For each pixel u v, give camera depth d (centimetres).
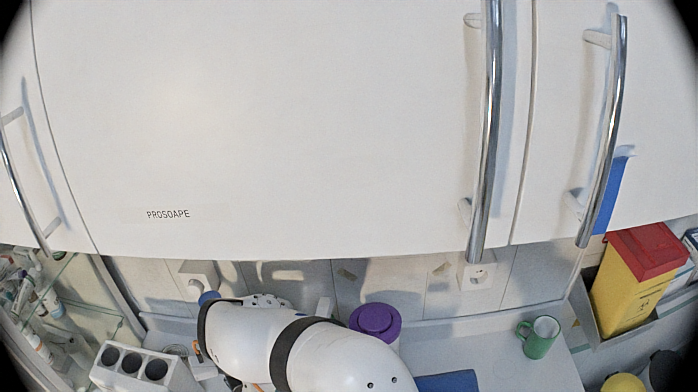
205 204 24.8
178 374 58.4
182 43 18.8
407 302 75.1
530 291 73.9
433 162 22.7
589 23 16.8
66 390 45.0
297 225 25.5
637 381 83.7
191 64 19.6
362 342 23.1
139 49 18.8
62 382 44.8
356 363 21.4
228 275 72.8
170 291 77.4
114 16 17.4
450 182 23.4
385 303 70.2
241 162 23.1
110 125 21.6
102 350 58.6
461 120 21.1
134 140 22.3
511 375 66.7
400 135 21.8
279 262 70.1
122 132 21.9
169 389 53.6
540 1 16.6
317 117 21.4
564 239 65.8
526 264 69.4
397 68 19.7
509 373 67.3
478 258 21.1
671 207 23.8
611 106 15.7
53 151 22.7
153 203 25.0
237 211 25.1
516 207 24.8
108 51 18.7
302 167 23.1
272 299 42.2
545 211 24.4
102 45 18.4
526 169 22.7
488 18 14.1
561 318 80.4
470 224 20.4
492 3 13.6
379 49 19.1
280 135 22.0
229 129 21.9
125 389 50.5
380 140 22.0
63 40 17.7
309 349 24.4
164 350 78.8
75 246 28.4
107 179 24.0
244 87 20.4
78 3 16.3
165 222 25.9
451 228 25.3
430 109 20.9
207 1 17.5
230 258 27.5
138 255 28.1
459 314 77.4
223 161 23.0
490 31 14.3
